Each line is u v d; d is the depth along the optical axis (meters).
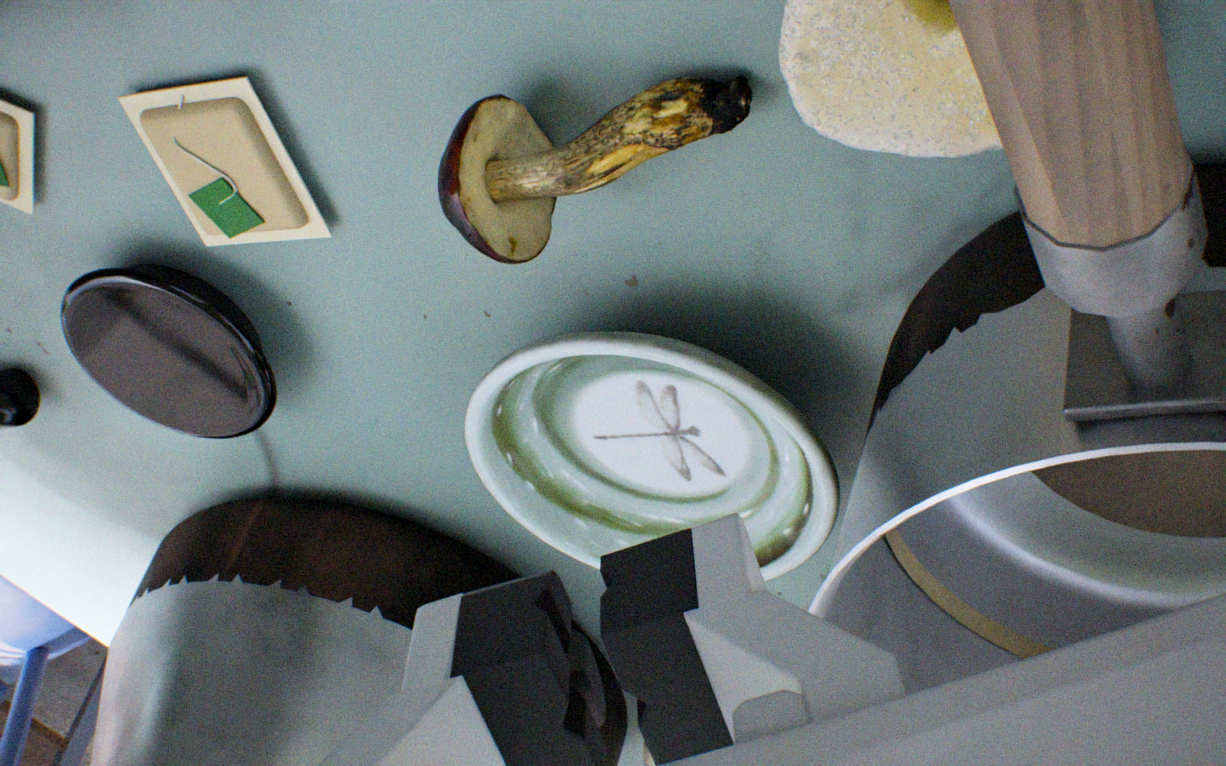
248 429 0.425
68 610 0.590
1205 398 0.234
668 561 0.145
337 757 0.132
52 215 0.400
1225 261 0.260
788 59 0.287
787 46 0.285
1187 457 0.349
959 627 0.368
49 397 0.471
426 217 0.363
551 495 0.408
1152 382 0.236
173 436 0.467
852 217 0.328
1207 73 0.275
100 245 0.404
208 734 0.416
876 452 0.297
